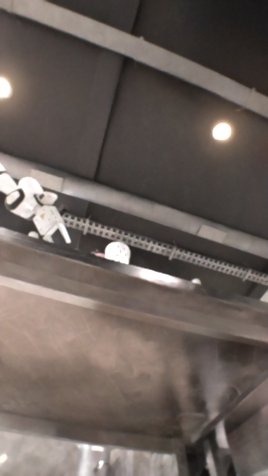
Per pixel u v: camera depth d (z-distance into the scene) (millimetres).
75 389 510
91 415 575
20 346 434
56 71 1846
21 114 2002
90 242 2649
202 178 2292
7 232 342
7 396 532
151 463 1831
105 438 598
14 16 1659
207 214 2481
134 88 1912
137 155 2186
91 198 2065
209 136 2099
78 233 2483
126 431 625
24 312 388
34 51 1774
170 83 1893
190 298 371
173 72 1713
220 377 488
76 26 1569
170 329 407
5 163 1901
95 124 1965
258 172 2257
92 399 532
